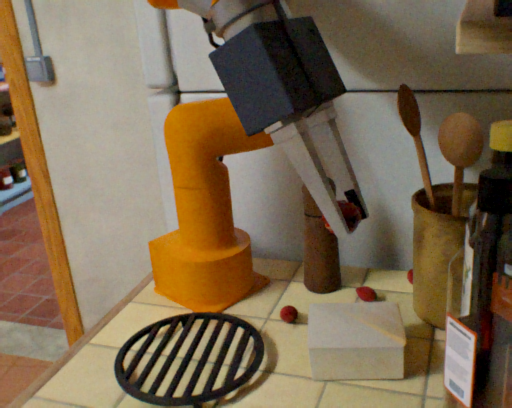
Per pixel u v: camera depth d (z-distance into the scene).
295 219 0.957
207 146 0.774
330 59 0.566
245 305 0.835
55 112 1.828
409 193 0.879
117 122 1.769
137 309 0.845
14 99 1.846
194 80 0.923
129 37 1.651
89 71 1.734
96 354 0.748
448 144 0.615
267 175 0.944
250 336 0.762
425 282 0.738
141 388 0.679
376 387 0.653
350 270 0.910
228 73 0.513
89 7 1.656
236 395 0.656
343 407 0.627
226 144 0.785
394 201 0.891
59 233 1.995
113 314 0.836
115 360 0.702
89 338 0.783
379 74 0.828
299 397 0.646
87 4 1.655
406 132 0.846
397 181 0.878
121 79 1.709
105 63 1.707
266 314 0.809
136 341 0.746
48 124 1.854
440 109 0.819
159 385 0.659
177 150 0.774
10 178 3.972
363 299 0.810
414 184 0.871
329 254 0.829
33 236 3.448
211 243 0.821
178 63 0.921
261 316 0.805
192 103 0.781
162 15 0.906
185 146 0.768
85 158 1.857
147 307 0.848
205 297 0.827
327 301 0.829
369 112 0.853
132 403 0.656
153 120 0.974
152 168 1.790
